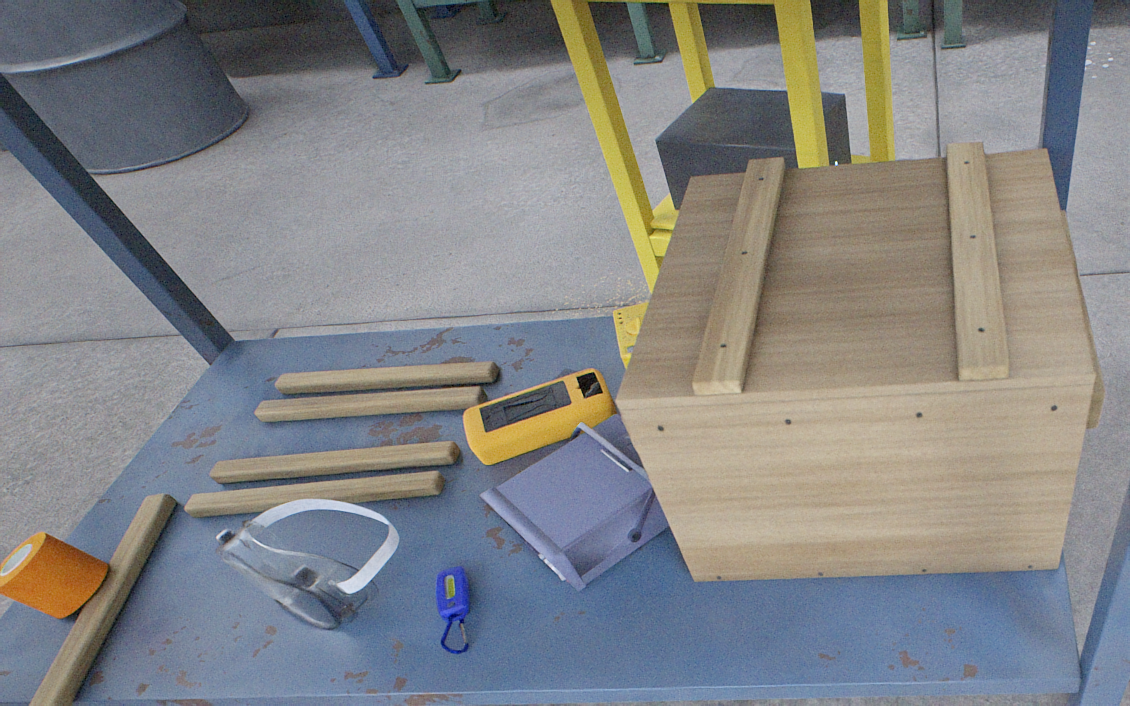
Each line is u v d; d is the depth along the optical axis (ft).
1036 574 2.522
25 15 5.351
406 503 2.990
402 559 2.818
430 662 2.535
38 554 2.622
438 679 2.492
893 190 2.501
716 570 2.575
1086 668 2.240
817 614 2.507
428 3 6.274
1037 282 2.135
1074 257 2.454
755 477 2.212
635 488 2.636
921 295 2.148
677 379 2.026
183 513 3.072
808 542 2.443
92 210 3.177
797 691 2.388
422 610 2.668
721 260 2.347
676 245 2.422
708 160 3.681
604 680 2.432
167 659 2.642
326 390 3.441
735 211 2.513
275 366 3.618
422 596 2.705
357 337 3.699
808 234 2.390
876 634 2.441
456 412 3.294
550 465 2.743
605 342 3.494
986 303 2.030
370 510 2.798
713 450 2.130
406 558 2.819
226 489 3.134
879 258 2.276
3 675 2.666
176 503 3.098
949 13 5.964
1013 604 2.461
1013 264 2.196
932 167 2.566
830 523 2.366
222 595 2.793
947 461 2.141
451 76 6.699
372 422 3.305
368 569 2.546
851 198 2.495
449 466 3.094
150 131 6.036
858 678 2.354
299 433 3.306
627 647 2.499
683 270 2.333
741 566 2.554
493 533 2.854
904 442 2.088
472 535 2.857
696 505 2.315
